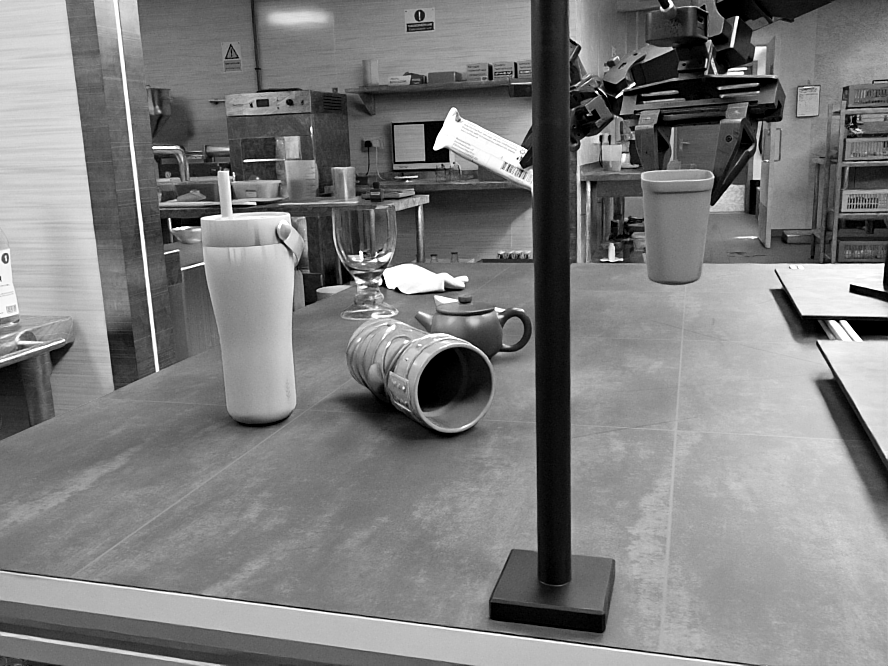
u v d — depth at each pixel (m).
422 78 5.632
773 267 1.573
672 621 0.439
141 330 1.325
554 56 0.396
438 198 5.967
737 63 0.829
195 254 1.805
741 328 1.092
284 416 0.779
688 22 0.741
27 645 0.544
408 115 5.893
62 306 1.332
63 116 1.256
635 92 0.853
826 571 0.484
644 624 0.438
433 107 5.834
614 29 8.228
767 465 0.640
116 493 0.633
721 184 0.796
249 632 0.480
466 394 0.766
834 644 0.415
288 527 0.565
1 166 1.305
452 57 5.725
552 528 0.448
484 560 0.511
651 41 0.766
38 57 1.246
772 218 9.422
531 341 1.063
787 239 8.826
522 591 0.451
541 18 0.394
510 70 5.409
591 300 1.318
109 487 0.645
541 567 0.458
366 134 6.004
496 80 5.407
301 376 0.940
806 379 0.858
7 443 0.754
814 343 1.001
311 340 1.114
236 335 0.747
